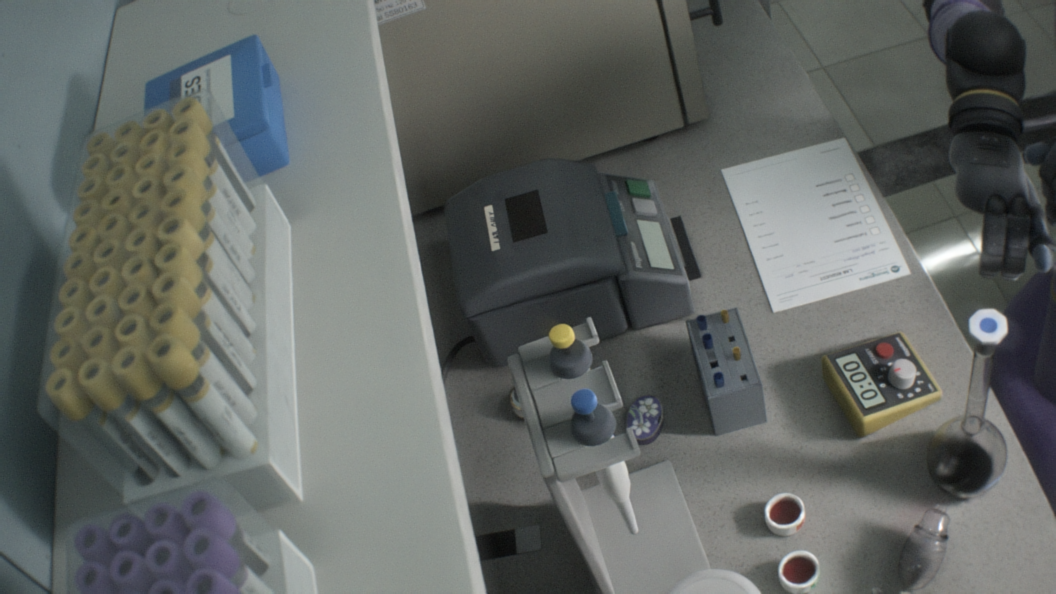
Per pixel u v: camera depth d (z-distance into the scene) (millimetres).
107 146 524
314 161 644
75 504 525
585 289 1033
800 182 1167
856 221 1114
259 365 504
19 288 568
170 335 422
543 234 1033
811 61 2552
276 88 685
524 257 1021
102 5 823
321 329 558
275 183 641
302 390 535
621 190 1112
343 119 662
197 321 470
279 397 507
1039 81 2334
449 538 464
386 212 600
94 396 421
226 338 490
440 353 1145
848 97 2446
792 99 1252
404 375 525
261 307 527
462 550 458
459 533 464
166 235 461
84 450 547
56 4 724
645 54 1149
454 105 1149
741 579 907
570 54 1130
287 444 497
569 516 782
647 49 1144
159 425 458
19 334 553
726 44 1341
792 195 1158
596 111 1195
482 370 1117
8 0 640
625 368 1075
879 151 2320
